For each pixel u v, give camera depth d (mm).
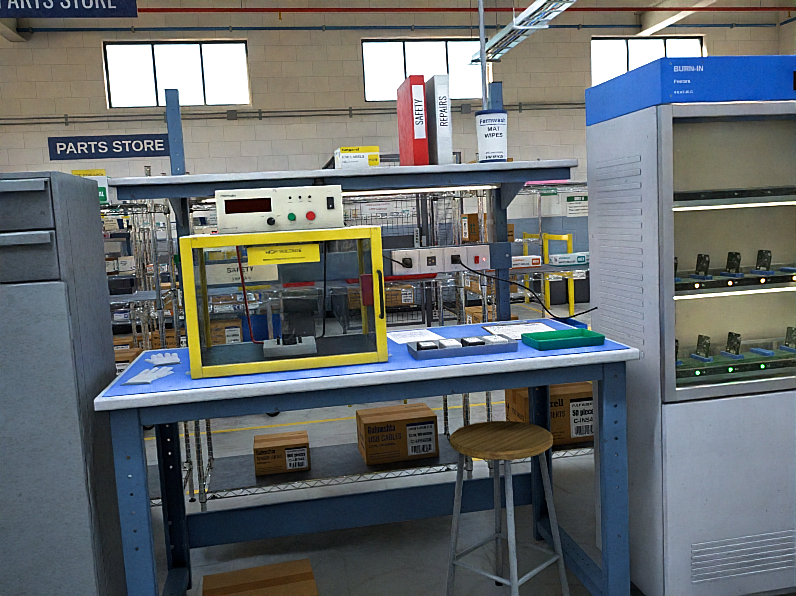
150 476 3279
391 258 2611
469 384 2033
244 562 2820
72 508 1842
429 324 8339
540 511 2825
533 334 2274
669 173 2046
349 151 2319
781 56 2070
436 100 2313
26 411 1799
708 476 2165
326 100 9462
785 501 2223
